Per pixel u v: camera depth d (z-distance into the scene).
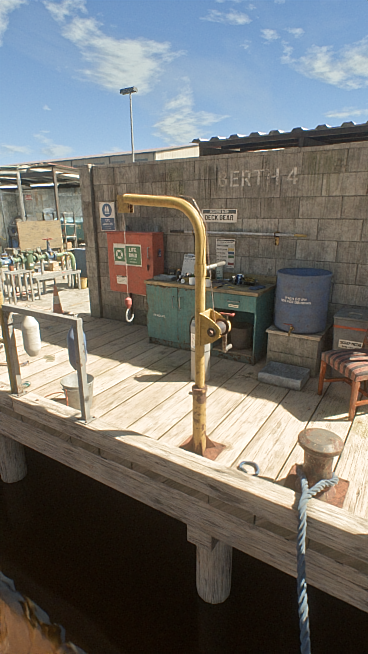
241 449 2.854
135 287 5.337
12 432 3.520
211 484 2.361
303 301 3.869
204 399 2.672
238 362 4.456
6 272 7.088
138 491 2.764
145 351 4.834
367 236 3.939
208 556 2.819
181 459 2.510
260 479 2.320
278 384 3.859
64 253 8.224
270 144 4.850
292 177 4.178
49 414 3.117
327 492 2.341
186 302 4.592
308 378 4.014
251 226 4.569
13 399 3.357
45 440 3.253
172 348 4.917
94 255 5.981
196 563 3.007
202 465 2.451
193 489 2.466
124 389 3.816
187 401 3.569
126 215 5.518
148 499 2.727
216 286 4.347
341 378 3.633
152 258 5.051
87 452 2.974
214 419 3.263
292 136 4.120
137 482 2.743
